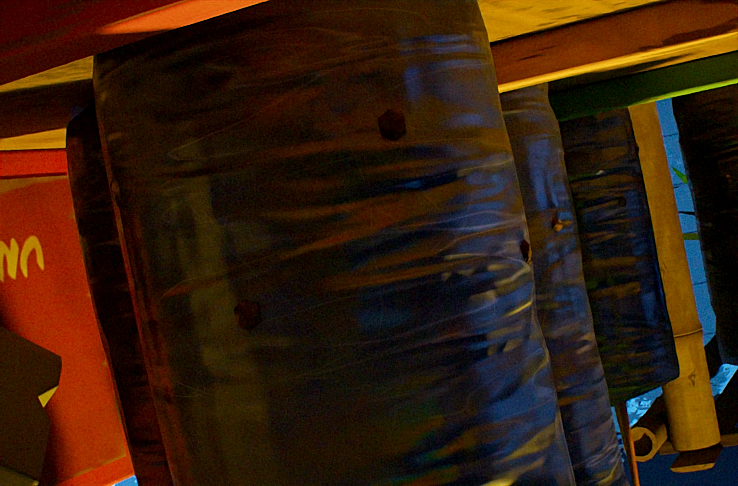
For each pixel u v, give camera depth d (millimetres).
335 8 232
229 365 237
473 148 246
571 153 698
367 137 232
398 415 233
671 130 16061
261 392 235
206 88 232
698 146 762
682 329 1373
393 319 232
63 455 433
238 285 233
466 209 241
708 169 758
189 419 245
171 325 244
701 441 1377
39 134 415
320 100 230
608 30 406
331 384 231
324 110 230
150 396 355
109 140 253
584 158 698
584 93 659
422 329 235
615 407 836
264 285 231
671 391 1386
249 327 232
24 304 429
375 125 232
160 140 238
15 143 424
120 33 198
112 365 369
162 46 236
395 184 233
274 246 231
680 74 637
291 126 230
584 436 475
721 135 748
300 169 230
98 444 452
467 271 240
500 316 246
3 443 92
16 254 430
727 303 765
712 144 753
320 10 231
